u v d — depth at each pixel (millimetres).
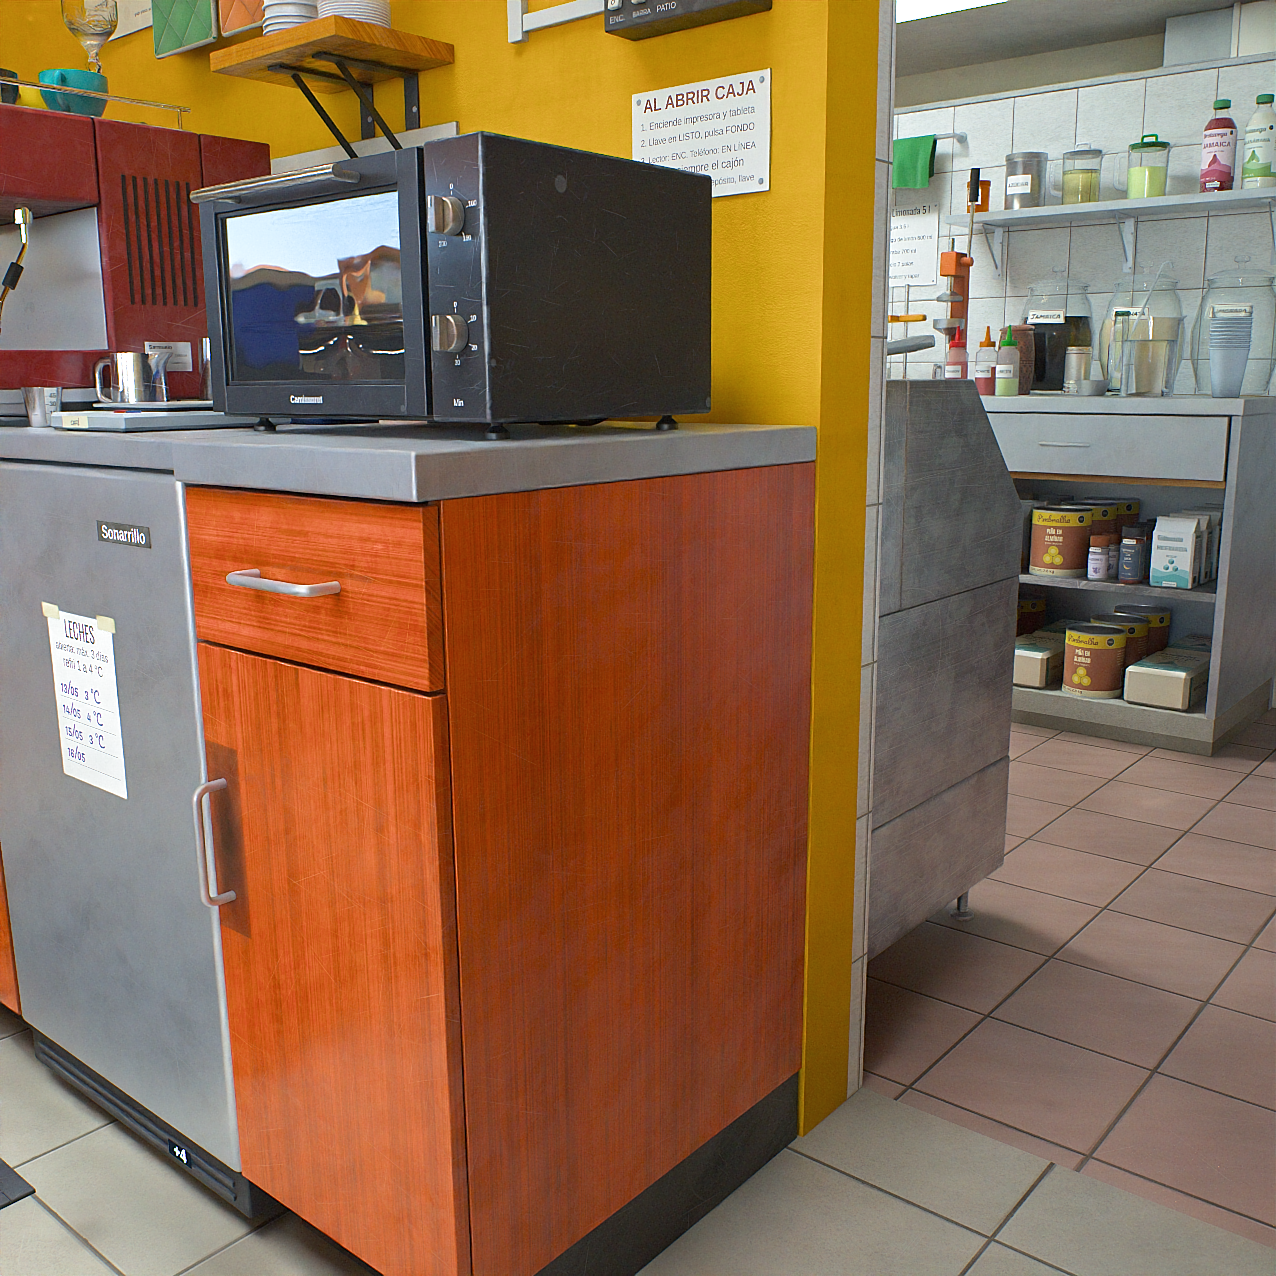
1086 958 2062
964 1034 1828
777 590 1377
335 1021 1176
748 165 1398
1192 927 2173
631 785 1220
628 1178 1300
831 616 1471
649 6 1388
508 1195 1155
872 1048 1792
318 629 1090
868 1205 1449
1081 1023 1854
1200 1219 1415
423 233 1100
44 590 1425
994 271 3919
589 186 1138
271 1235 1403
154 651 1282
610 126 1519
